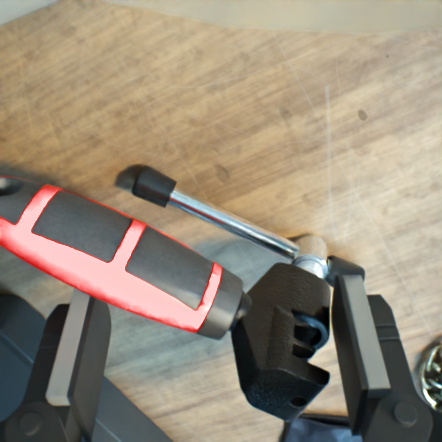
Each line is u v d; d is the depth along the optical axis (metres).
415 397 0.123
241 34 0.167
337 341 0.157
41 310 0.223
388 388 0.126
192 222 0.197
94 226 0.146
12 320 0.208
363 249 0.193
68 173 0.195
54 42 0.175
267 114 0.177
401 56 0.164
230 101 0.176
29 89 0.183
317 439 0.227
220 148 0.184
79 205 0.150
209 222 0.186
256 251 0.199
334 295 0.160
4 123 0.189
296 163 0.183
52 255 0.142
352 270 0.186
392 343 0.140
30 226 0.142
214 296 0.148
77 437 0.136
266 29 0.166
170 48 0.171
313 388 0.137
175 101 0.179
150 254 0.147
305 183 0.185
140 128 0.184
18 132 0.190
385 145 0.176
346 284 0.151
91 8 0.169
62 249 0.142
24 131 0.190
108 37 0.172
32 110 0.186
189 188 0.191
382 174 0.181
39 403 0.127
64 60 0.177
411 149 0.176
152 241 0.150
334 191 0.185
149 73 0.176
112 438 0.215
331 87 0.171
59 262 0.142
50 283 0.217
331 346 0.213
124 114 0.183
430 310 0.201
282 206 0.190
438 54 0.162
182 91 0.177
